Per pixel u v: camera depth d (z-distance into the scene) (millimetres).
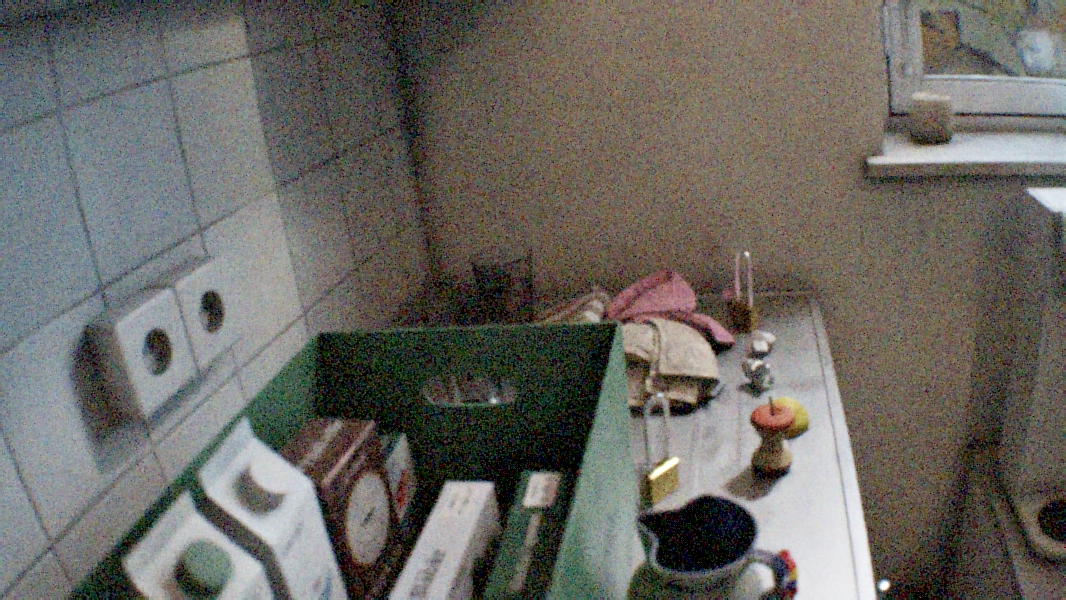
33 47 512
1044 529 925
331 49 994
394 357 719
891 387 1210
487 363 702
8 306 499
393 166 1178
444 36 1167
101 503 584
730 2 1057
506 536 559
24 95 508
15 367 503
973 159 1017
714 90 1109
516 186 1232
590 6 1104
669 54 1105
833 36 1039
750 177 1144
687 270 1219
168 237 689
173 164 696
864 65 1043
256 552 453
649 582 529
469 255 1293
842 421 837
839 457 771
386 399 737
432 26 1165
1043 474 996
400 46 1188
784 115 1099
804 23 1043
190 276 667
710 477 782
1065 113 1137
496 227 1264
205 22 735
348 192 1039
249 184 819
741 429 853
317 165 961
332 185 998
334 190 1003
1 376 489
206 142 745
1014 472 1023
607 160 1184
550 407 707
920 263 1127
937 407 1204
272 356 855
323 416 727
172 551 397
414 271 1245
